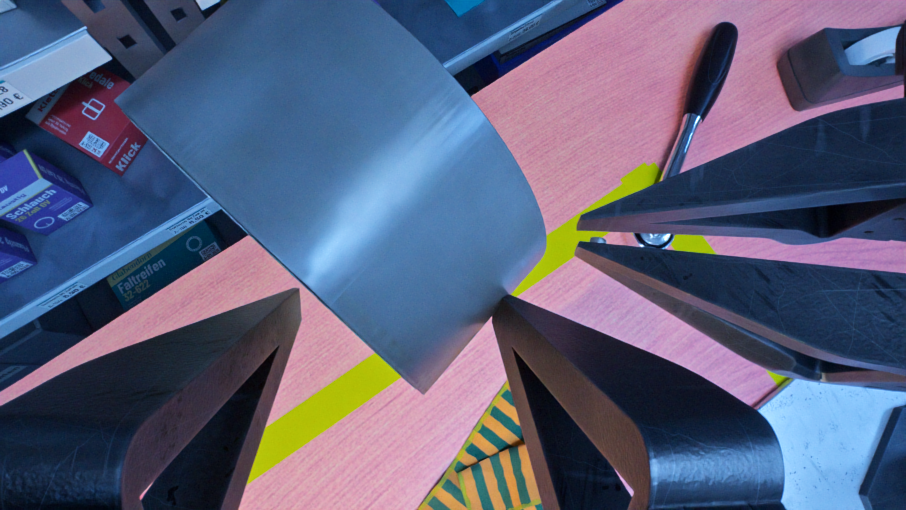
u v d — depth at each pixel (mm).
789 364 143
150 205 780
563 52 571
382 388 494
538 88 561
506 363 136
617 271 143
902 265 533
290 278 513
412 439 486
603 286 520
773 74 573
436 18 856
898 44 162
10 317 742
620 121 556
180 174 791
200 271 512
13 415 69
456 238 113
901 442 478
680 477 72
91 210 776
